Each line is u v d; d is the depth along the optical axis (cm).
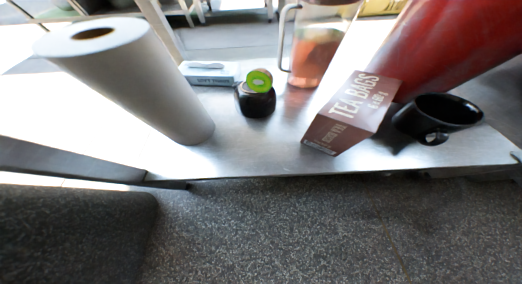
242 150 31.2
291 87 42.7
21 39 119.7
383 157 29.1
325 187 44.8
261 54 91.8
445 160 28.3
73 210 24.7
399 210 40.6
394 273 33.5
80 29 15.5
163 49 17.3
